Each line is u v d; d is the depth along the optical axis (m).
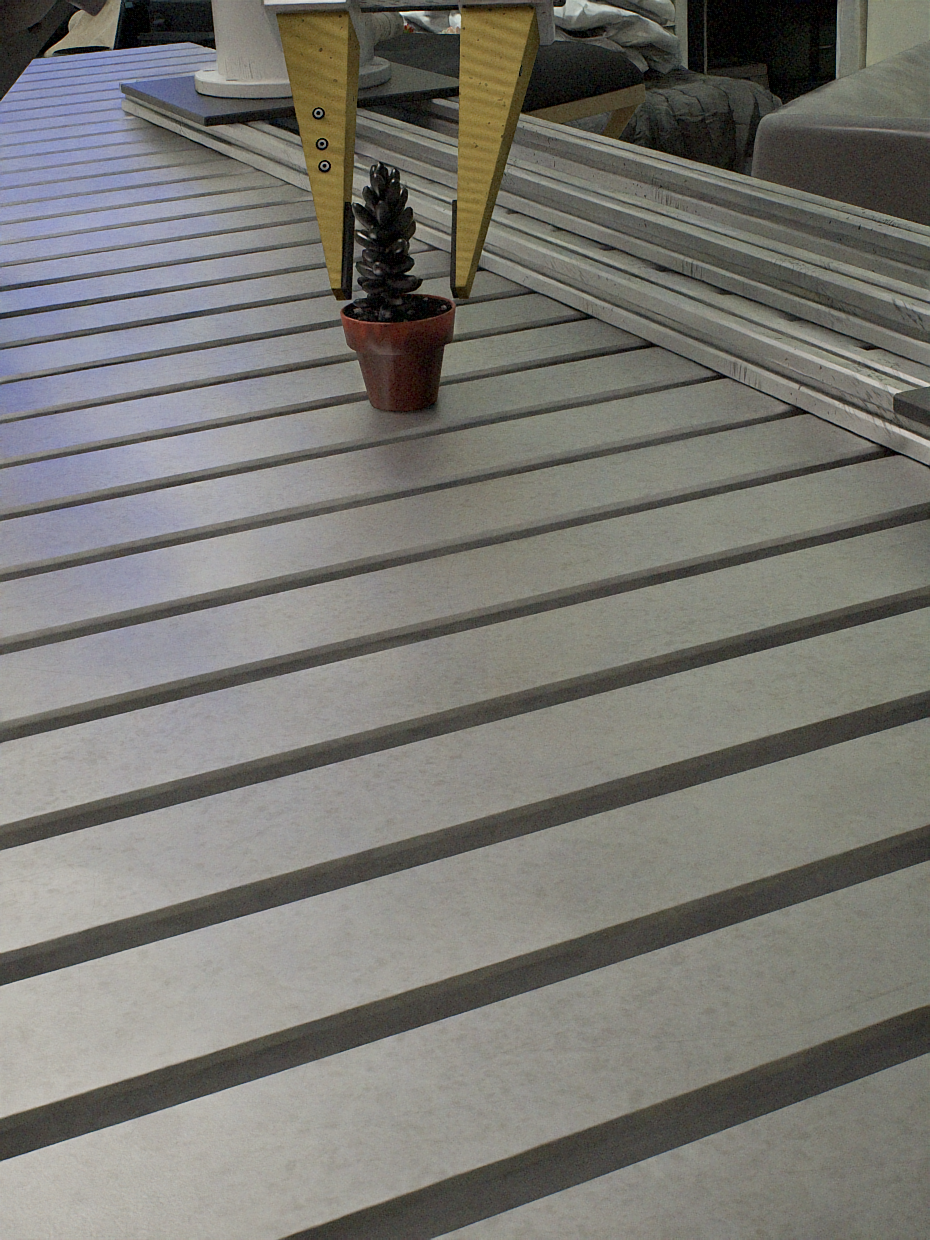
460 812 0.396
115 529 0.559
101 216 0.982
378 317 0.638
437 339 0.638
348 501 0.575
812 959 0.341
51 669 0.471
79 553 0.544
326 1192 0.291
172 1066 0.322
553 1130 0.301
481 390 0.668
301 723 0.437
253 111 1.113
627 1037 0.323
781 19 5.121
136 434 0.643
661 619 0.481
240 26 1.157
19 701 0.455
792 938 0.348
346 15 0.656
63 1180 0.296
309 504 0.571
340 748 0.429
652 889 0.365
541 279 0.782
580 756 0.416
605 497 0.564
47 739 0.436
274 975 0.345
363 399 0.674
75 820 0.406
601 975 0.340
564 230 0.908
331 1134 0.303
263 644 0.479
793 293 0.738
